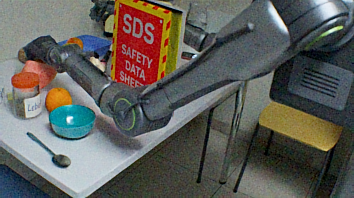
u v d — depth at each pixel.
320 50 0.566
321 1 0.437
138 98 0.727
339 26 0.455
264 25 0.484
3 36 1.246
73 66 0.903
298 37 0.460
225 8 2.117
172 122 1.002
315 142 1.566
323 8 0.435
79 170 0.761
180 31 0.924
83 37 1.465
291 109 1.844
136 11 0.960
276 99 0.661
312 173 2.098
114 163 0.802
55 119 0.885
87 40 1.473
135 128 0.735
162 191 1.817
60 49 0.932
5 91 1.040
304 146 2.144
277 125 1.667
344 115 0.595
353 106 0.580
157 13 0.895
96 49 1.322
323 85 0.599
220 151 2.215
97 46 1.456
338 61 0.571
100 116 0.982
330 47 0.534
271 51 0.497
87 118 0.916
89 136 0.886
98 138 0.884
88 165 0.782
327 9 0.434
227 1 2.094
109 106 0.808
